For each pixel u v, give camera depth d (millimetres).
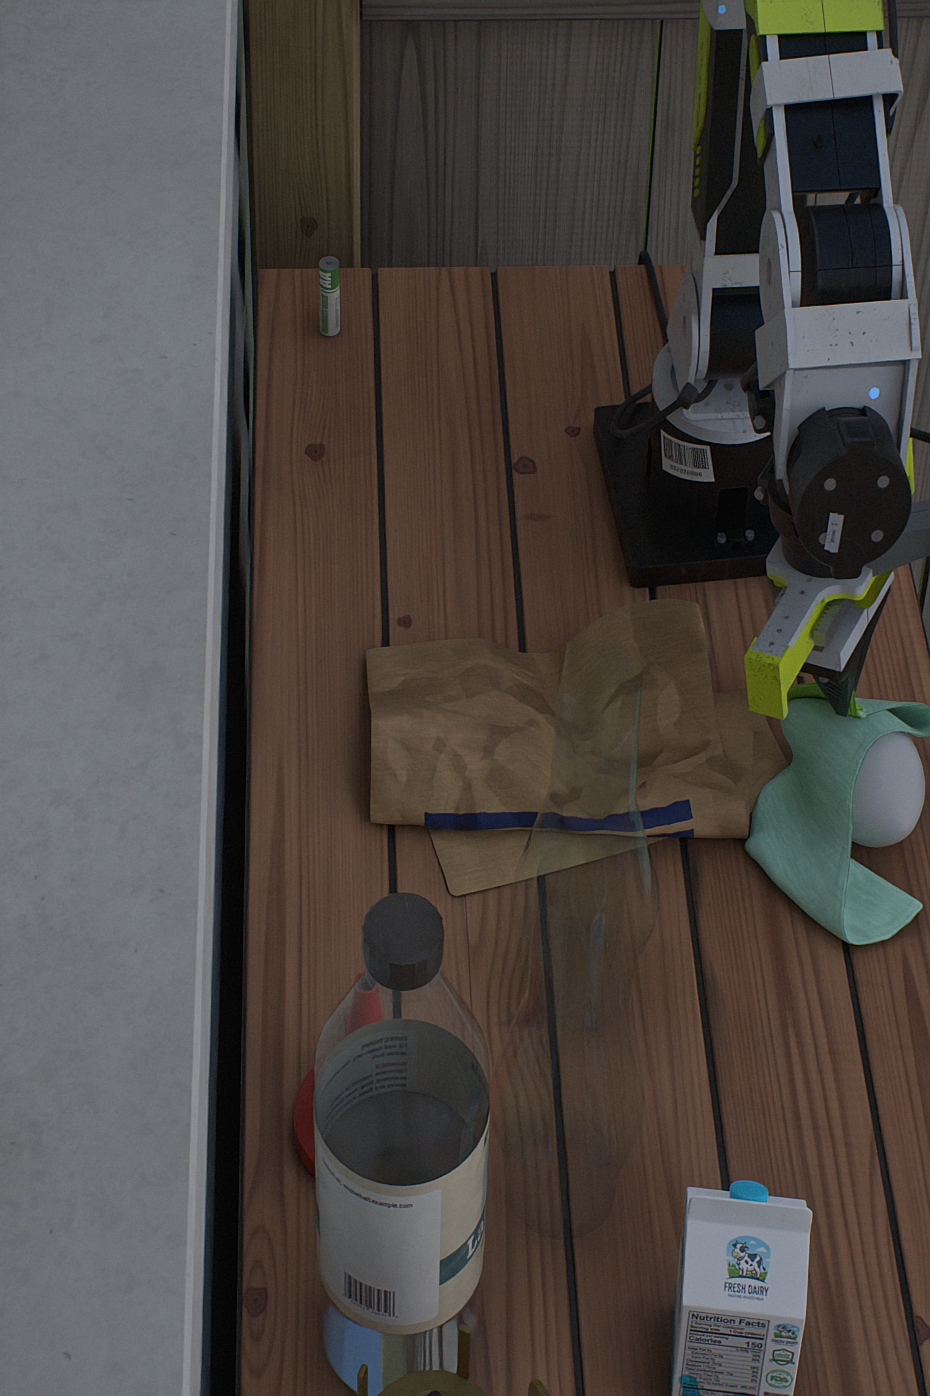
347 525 1728
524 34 2077
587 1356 1332
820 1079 1447
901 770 1517
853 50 1386
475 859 1542
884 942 1511
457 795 1548
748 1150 1416
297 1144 1406
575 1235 1379
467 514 1738
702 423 1668
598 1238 1378
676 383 1699
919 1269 1370
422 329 1862
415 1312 1261
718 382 1686
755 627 1675
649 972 1493
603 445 1761
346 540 1719
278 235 2070
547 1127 1422
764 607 1687
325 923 1511
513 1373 1325
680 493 1703
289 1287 1354
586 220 2182
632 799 1547
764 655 1413
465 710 1578
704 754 1583
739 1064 1452
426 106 2112
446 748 1557
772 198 1383
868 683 1645
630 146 2142
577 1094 1437
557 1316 1347
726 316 1619
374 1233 1227
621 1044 1460
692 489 1696
